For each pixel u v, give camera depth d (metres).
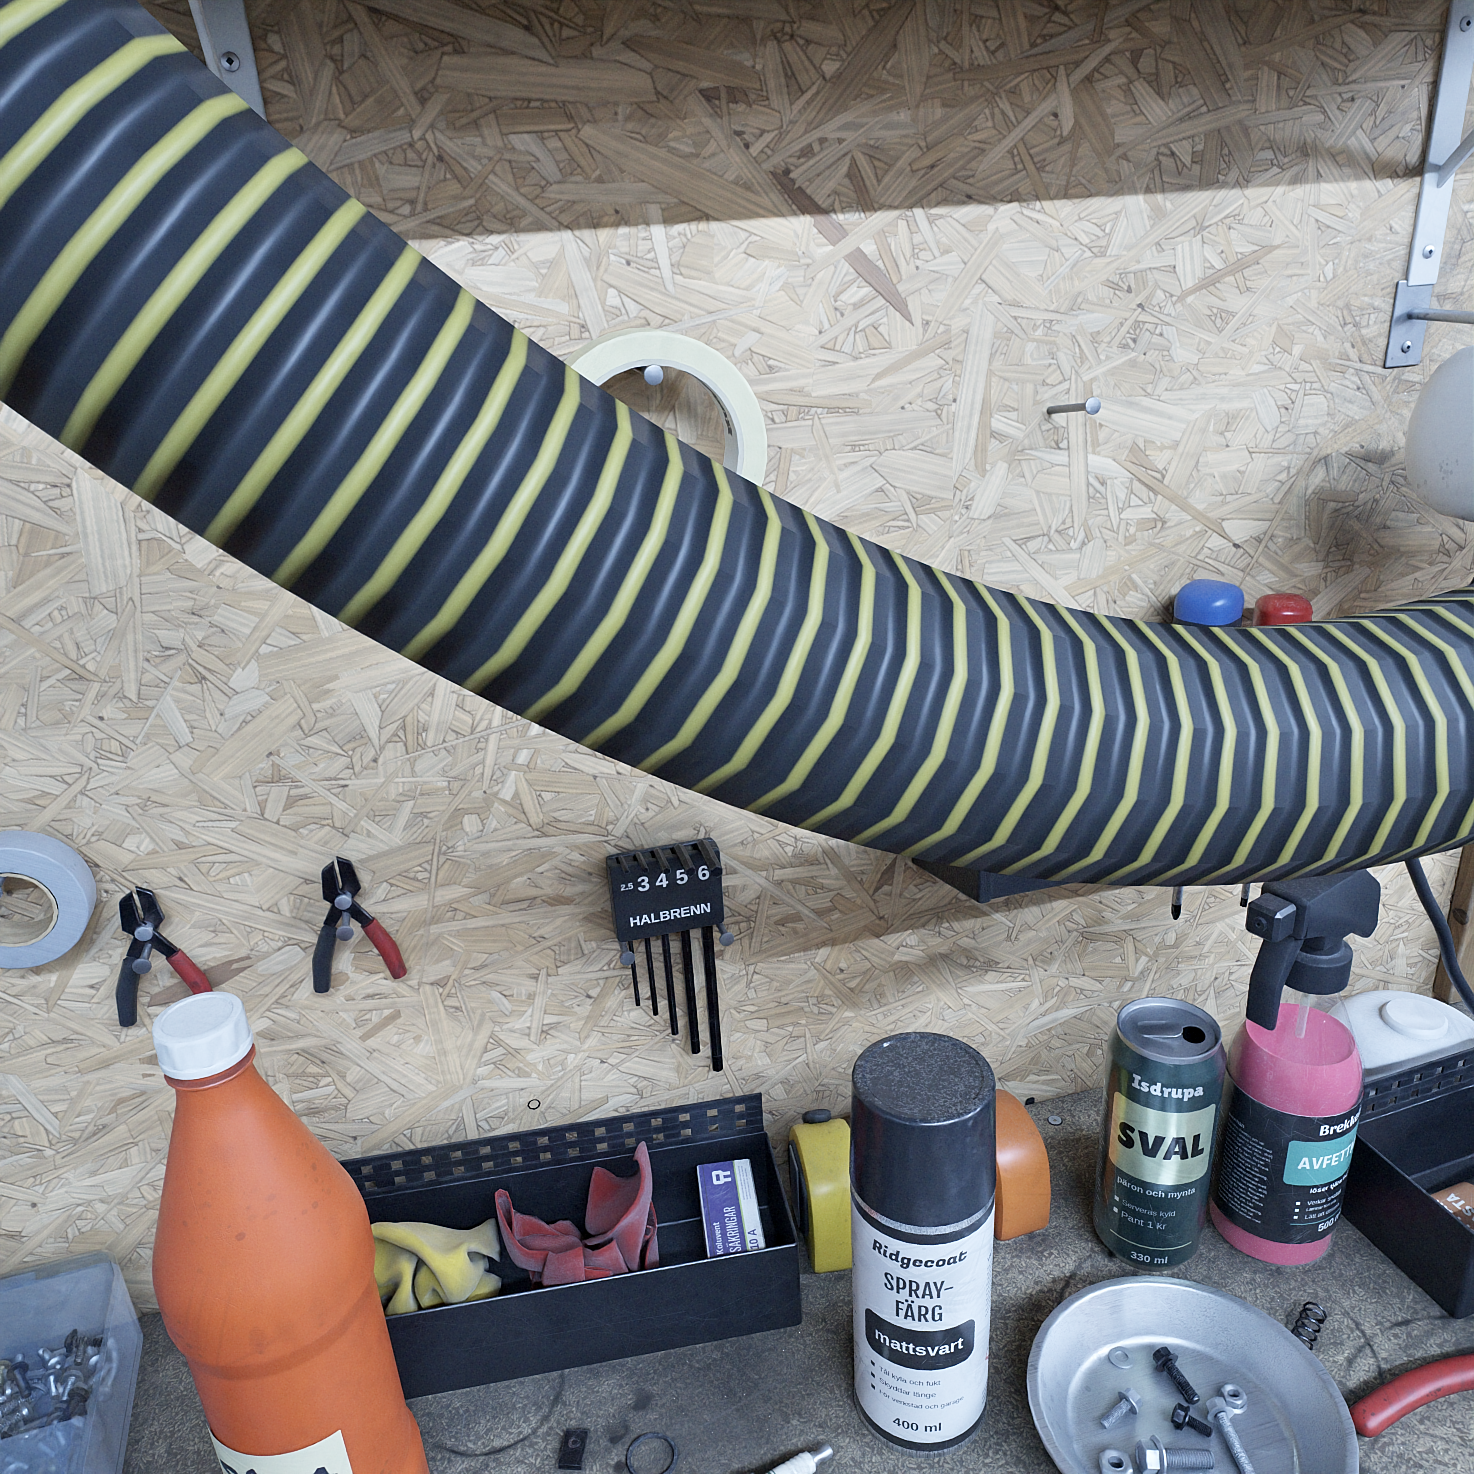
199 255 0.207
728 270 0.534
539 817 0.612
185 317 0.207
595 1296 0.595
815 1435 0.571
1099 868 0.318
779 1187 0.644
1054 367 0.591
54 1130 0.608
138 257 0.203
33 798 0.543
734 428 0.525
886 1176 0.498
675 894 0.628
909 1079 0.506
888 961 0.705
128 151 0.200
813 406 0.567
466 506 0.232
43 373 0.211
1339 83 0.574
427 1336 0.586
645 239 0.520
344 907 0.580
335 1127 0.650
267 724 0.558
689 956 0.649
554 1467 0.564
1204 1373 0.576
